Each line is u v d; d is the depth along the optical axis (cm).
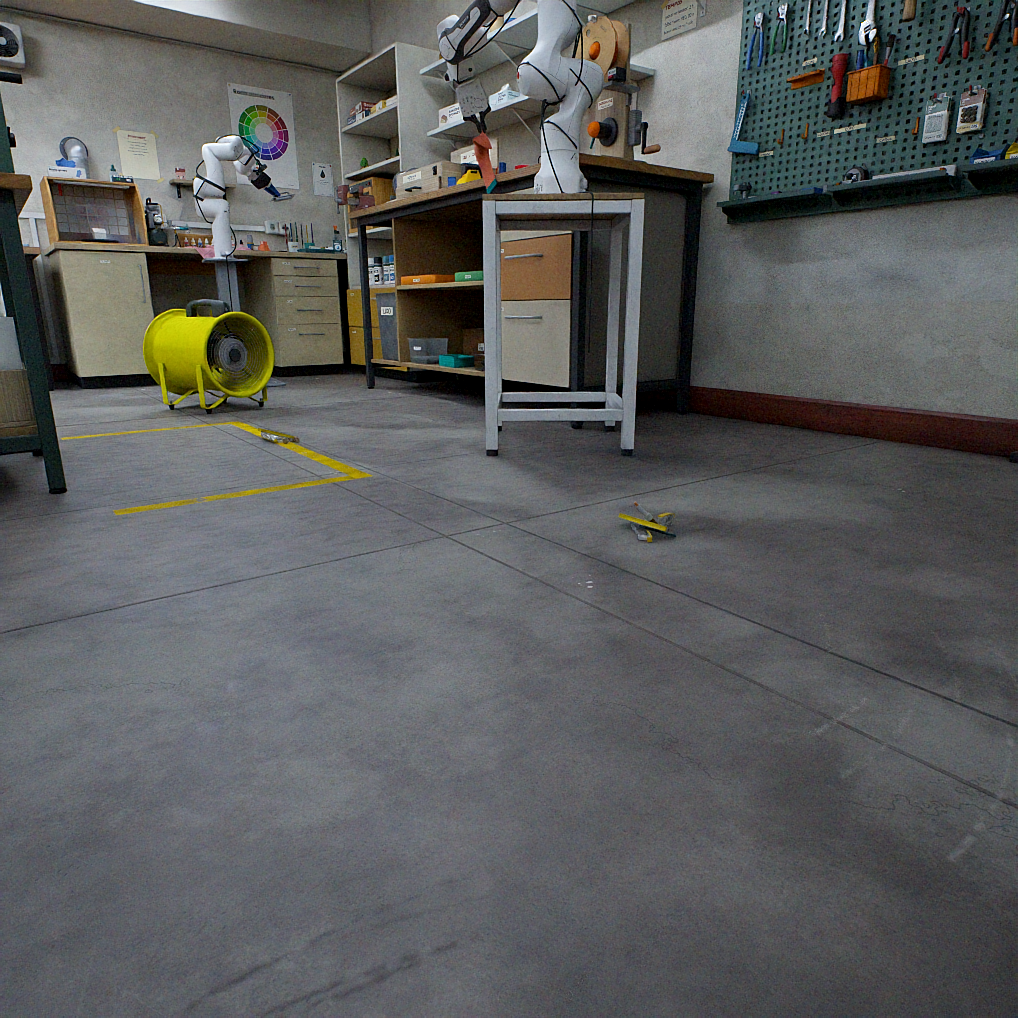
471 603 105.5
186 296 466.4
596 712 76.9
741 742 71.5
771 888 53.5
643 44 284.5
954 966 47.1
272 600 106.9
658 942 49.0
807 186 237.8
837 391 243.5
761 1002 44.8
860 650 90.4
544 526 142.4
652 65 282.7
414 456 210.5
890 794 63.8
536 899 52.6
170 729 74.2
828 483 175.8
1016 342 199.3
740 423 267.0
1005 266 198.4
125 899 52.8
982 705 77.9
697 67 266.5
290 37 428.6
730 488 171.5
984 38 191.8
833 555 125.0
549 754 69.7
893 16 208.6
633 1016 43.9
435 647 91.8
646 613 101.7
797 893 53.0
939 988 45.6
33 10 388.5
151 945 49.0
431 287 321.8
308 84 482.1
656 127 286.1
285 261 437.0
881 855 56.7
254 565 121.6
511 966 47.3
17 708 78.3
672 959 47.7
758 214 254.0
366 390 381.2
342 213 514.7
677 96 275.7
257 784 65.5
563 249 245.4
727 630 96.2
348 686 82.5
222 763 68.6
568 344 251.4
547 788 64.8
